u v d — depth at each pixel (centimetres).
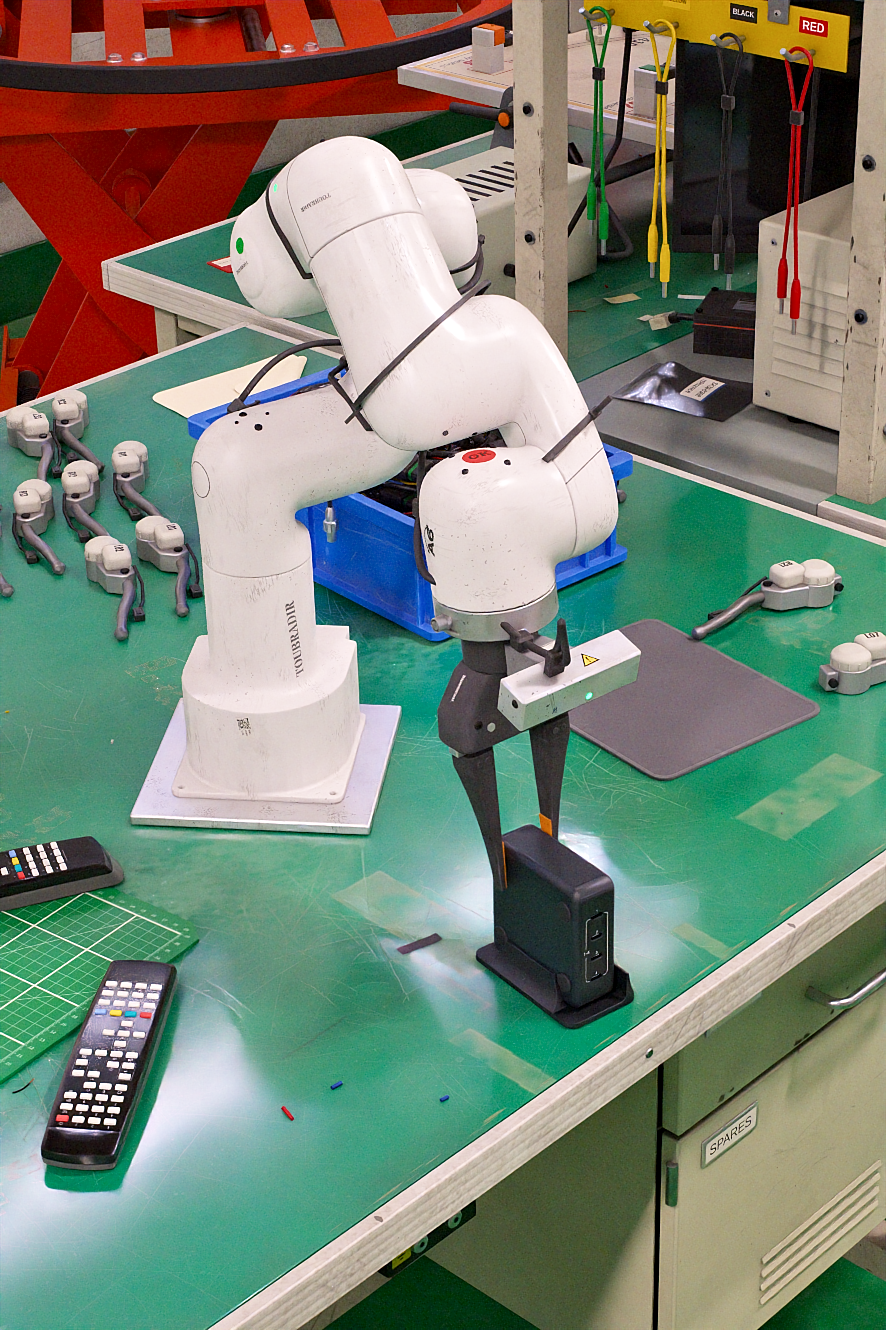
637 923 171.5
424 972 167.0
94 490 233.3
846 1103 197.6
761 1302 197.2
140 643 209.2
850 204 242.2
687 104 265.9
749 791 186.3
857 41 238.3
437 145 577.7
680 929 170.7
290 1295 140.9
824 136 266.1
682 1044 164.2
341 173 152.3
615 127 284.9
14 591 218.3
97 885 175.6
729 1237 190.2
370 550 210.7
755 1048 183.7
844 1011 193.0
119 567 216.8
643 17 226.8
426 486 151.3
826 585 211.0
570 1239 193.0
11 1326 138.6
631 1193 185.5
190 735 186.2
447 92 301.4
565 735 161.1
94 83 351.5
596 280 283.9
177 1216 146.3
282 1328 141.3
